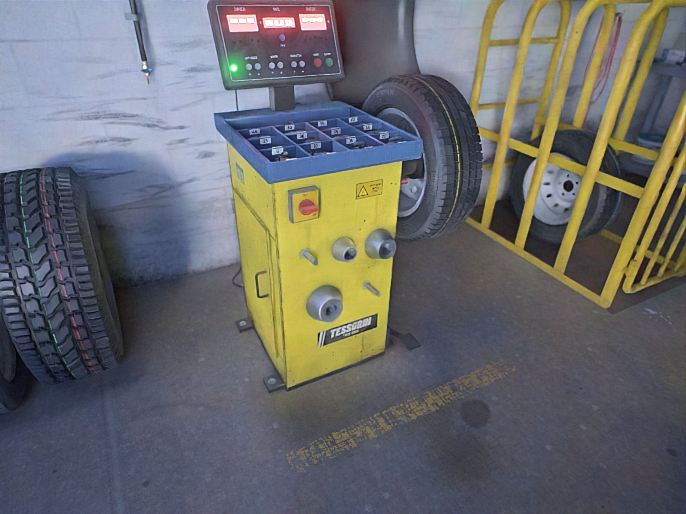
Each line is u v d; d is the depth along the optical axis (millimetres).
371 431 1581
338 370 1803
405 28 2160
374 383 1767
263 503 1359
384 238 1493
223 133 1541
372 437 1560
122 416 1612
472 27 2468
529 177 2753
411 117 1560
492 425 1615
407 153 1395
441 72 2512
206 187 2188
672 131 1765
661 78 3489
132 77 1825
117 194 2011
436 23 2353
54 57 1679
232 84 1471
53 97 1735
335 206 1407
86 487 1392
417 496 1388
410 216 1722
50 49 1663
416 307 2181
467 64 2569
